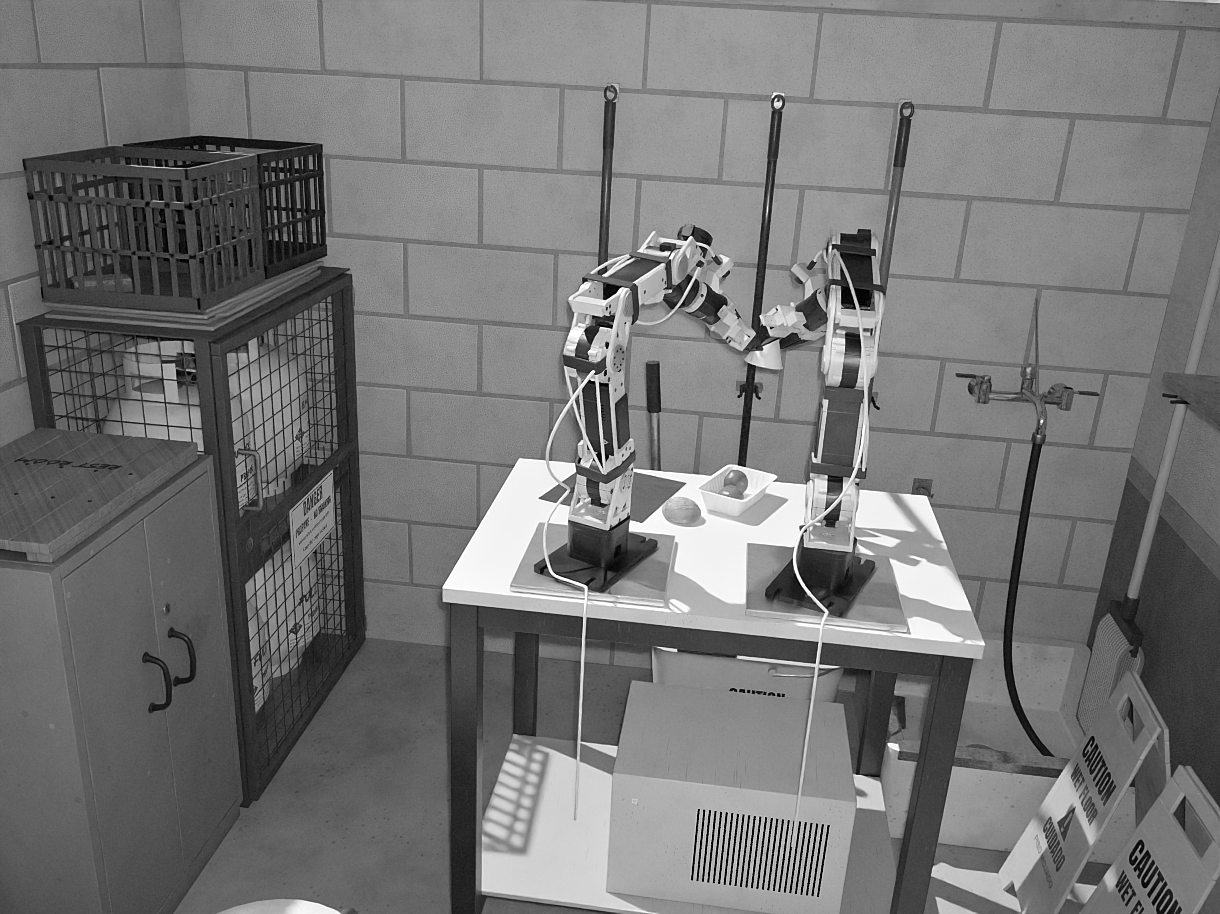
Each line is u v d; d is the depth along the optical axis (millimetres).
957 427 2790
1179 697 2362
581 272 2769
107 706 1866
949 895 2358
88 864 1872
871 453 2843
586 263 2759
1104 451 2765
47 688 1748
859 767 2372
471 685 1776
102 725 1855
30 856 1882
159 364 2263
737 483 2097
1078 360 2692
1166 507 2519
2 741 1799
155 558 1982
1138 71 2449
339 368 2880
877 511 2092
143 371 2270
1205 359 2388
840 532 1748
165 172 2034
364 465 3039
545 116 2645
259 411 2620
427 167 2725
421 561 3124
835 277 1679
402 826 2476
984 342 2704
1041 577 2905
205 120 2752
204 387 2143
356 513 3028
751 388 2758
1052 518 2845
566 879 2022
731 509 2025
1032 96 2495
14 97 2091
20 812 1849
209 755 2279
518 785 2273
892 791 2475
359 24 2623
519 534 1910
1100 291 2628
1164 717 2429
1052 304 2652
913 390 2770
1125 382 2695
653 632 1698
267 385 2624
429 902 2261
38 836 1864
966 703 2989
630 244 2730
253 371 2612
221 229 2191
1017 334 2687
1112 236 2579
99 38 2346
